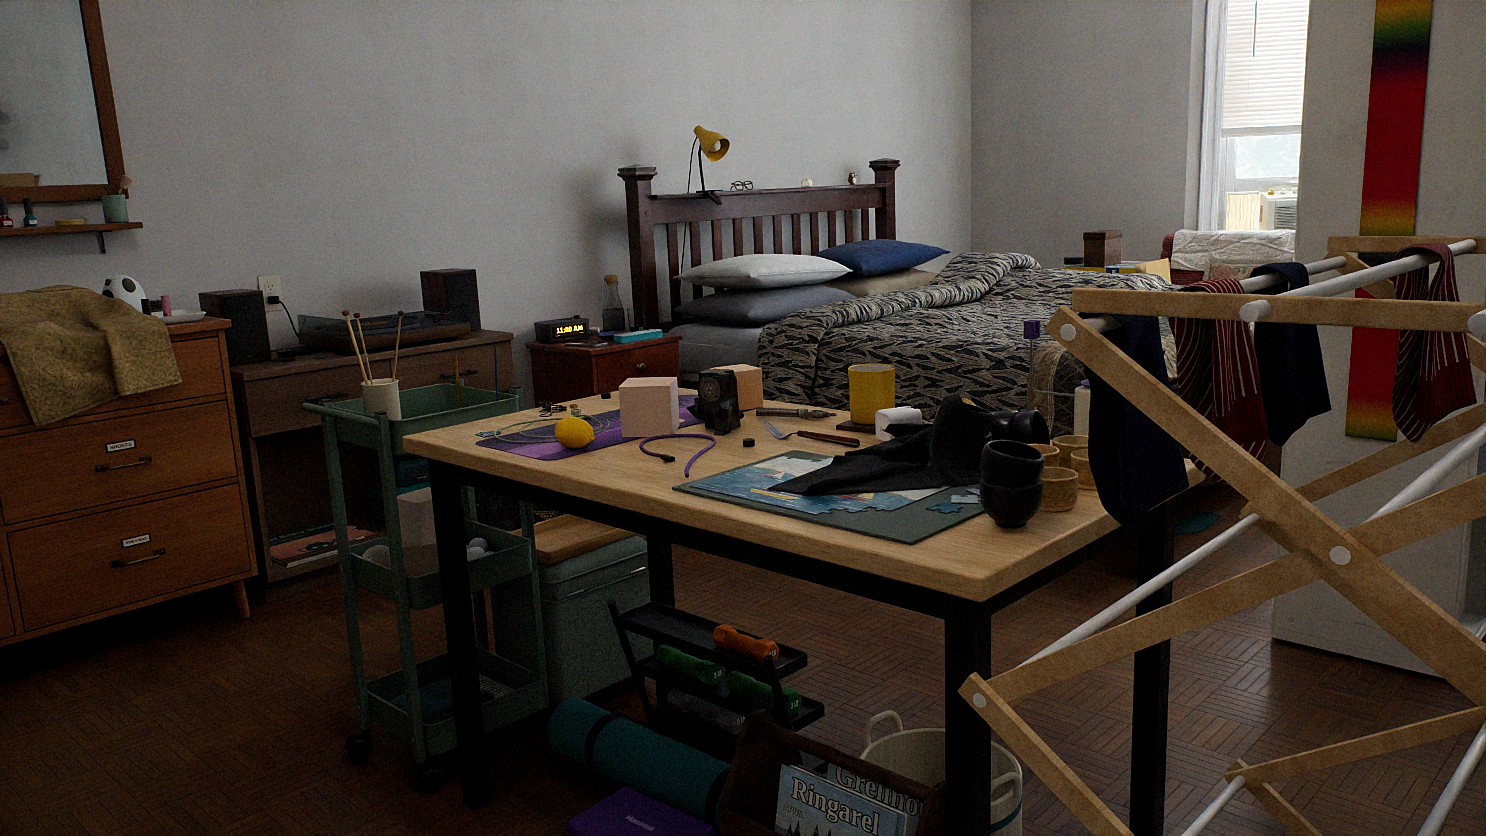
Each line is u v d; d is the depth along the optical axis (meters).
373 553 2.295
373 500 3.803
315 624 3.126
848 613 3.040
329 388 3.319
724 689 2.248
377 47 3.729
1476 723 1.263
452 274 3.748
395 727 2.295
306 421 3.279
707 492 1.556
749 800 1.689
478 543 2.418
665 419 1.921
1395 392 1.101
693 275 4.486
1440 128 2.319
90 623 3.207
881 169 5.519
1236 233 5.241
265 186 3.513
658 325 4.527
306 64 3.564
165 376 2.888
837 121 5.491
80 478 2.807
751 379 2.118
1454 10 2.267
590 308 4.506
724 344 4.313
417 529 2.244
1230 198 5.658
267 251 3.540
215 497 3.054
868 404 1.895
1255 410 1.050
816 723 2.436
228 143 3.418
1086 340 0.819
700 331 4.424
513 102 4.136
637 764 2.133
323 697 2.667
